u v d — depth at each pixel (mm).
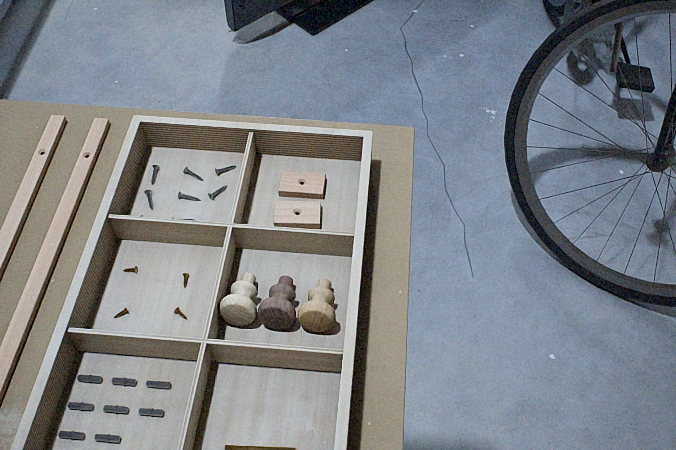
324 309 566
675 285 1595
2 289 614
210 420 539
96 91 2086
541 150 1961
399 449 534
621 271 1726
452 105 2063
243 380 559
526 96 1615
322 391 554
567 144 1975
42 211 665
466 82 2122
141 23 2274
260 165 693
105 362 567
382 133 728
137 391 553
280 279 600
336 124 735
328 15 2285
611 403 1525
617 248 1766
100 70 2140
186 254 630
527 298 1679
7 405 552
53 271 626
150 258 627
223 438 531
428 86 2110
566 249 1702
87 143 706
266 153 699
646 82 1894
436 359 1583
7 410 550
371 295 614
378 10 2324
